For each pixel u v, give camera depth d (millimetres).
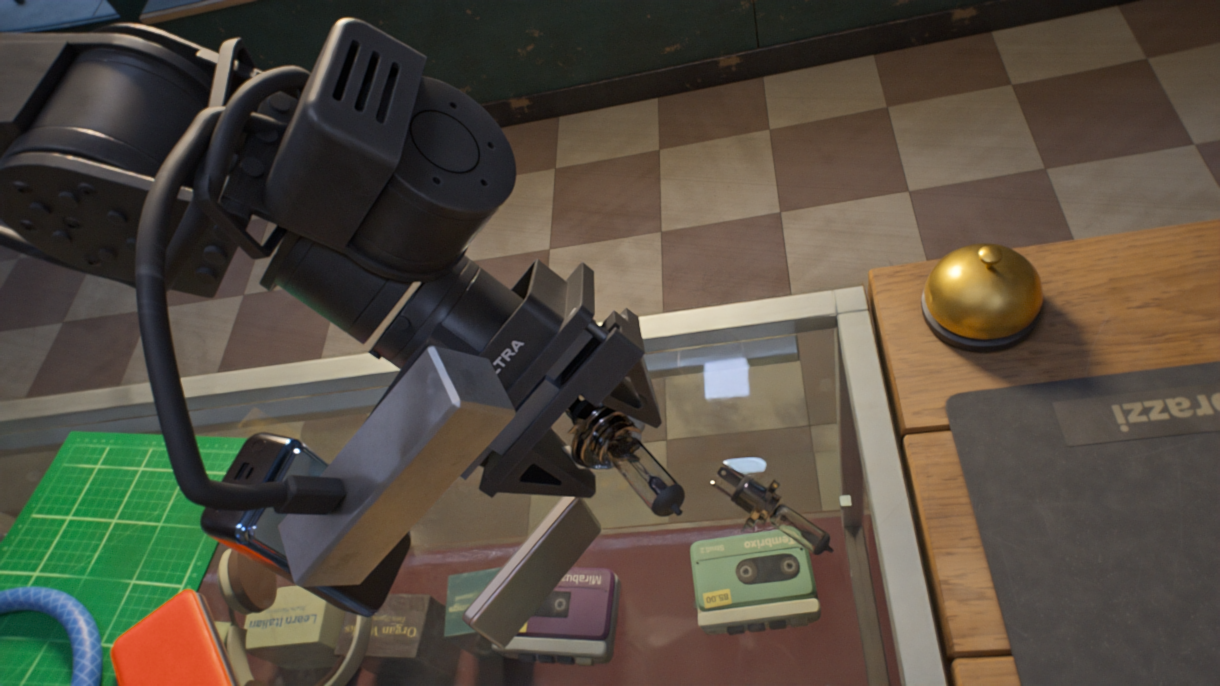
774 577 771
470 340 328
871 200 1939
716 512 1597
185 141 259
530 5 2106
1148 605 489
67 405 853
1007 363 598
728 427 1694
